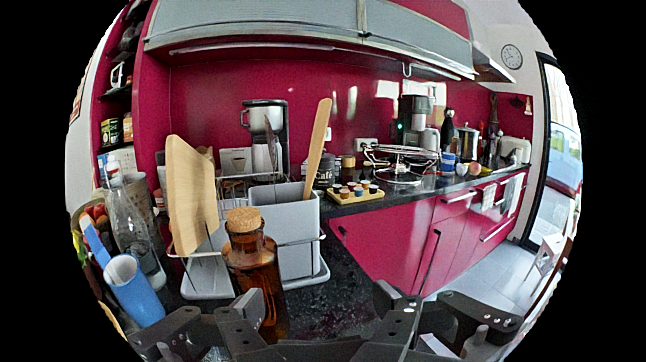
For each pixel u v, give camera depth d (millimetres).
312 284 325
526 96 1278
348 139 1231
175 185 226
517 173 1208
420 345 190
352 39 725
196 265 338
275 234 294
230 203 636
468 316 52
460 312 58
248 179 899
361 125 1236
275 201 373
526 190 1442
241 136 1017
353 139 1242
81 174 620
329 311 269
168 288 264
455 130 1220
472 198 943
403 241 806
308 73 1047
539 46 767
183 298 254
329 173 741
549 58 671
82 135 574
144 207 311
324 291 311
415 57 844
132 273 198
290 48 805
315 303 285
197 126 922
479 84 1569
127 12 343
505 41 1286
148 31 432
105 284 180
